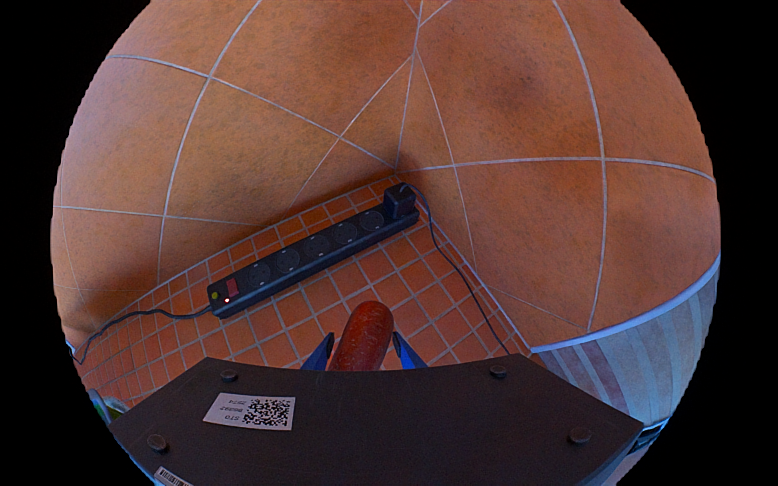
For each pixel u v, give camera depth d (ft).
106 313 0.812
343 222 1.281
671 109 0.185
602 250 0.591
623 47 0.224
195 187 0.854
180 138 0.646
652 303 0.423
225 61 0.544
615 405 0.605
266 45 0.586
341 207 1.502
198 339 0.991
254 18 0.473
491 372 0.223
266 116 0.828
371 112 1.120
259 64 0.633
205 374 0.188
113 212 0.584
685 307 0.283
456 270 1.345
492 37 0.573
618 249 0.528
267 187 1.134
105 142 0.377
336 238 1.231
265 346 1.038
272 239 1.344
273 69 0.681
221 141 0.784
